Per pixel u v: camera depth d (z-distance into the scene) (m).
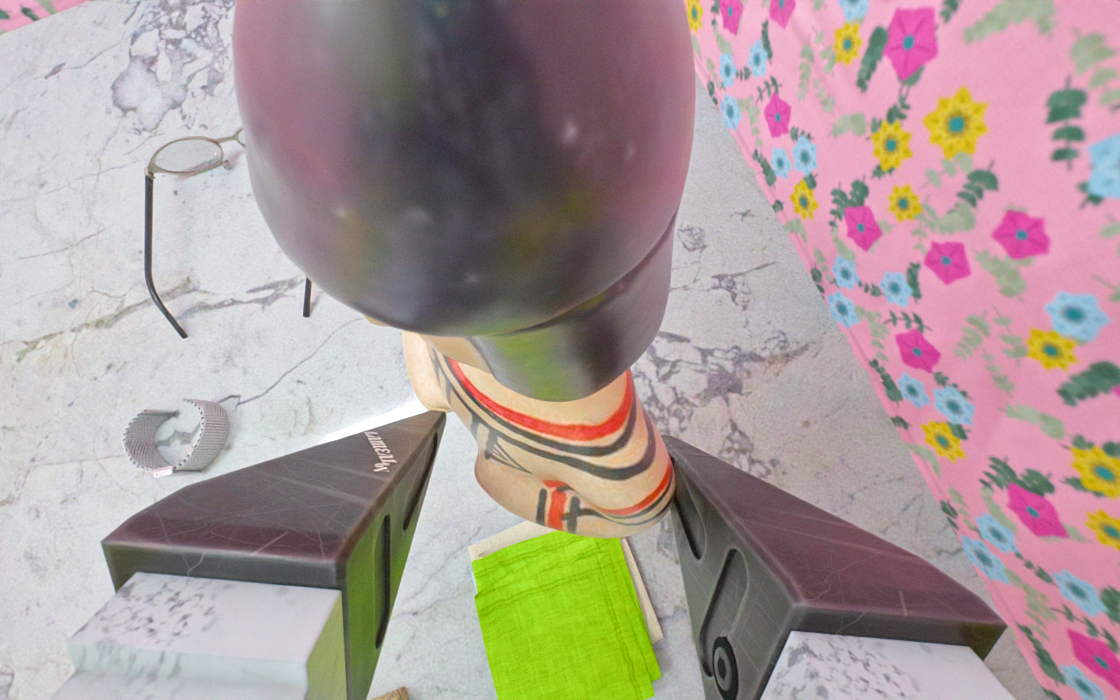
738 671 0.064
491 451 0.097
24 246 0.381
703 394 0.317
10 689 0.310
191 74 0.406
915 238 0.233
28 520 0.333
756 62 0.297
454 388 0.087
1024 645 0.269
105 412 0.346
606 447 0.077
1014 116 0.172
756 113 0.317
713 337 0.325
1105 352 0.173
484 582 0.282
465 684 0.291
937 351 0.247
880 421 0.305
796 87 0.272
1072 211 0.166
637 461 0.079
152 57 0.413
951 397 0.250
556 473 0.084
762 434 0.309
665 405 0.318
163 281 0.365
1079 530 0.210
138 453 0.320
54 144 0.401
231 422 0.337
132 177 0.388
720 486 0.084
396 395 0.333
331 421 0.332
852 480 0.299
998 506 0.248
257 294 0.357
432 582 0.305
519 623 0.281
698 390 0.318
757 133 0.324
